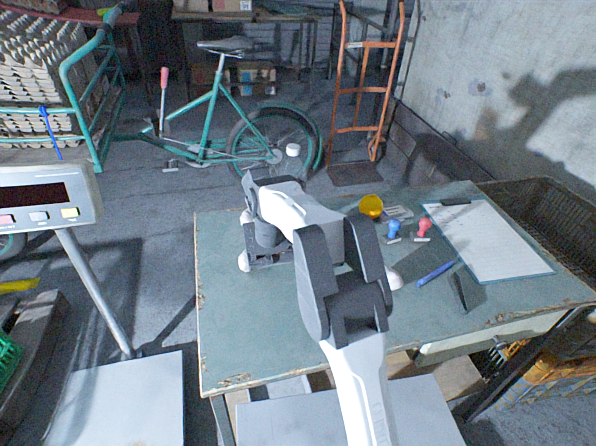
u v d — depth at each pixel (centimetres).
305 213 41.3
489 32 175.5
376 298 36.9
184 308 160.6
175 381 124.9
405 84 255.8
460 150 208.4
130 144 274.8
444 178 214.3
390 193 106.6
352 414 37.6
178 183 237.3
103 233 195.7
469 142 199.9
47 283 166.9
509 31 164.6
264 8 345.1
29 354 127.3
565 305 76.7
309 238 35.2
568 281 82.3
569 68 141.2
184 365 139.9
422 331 69.7
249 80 356.9
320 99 371.6
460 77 199.8
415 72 241.8
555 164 150.6
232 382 59.7
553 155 150.9
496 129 179.5
